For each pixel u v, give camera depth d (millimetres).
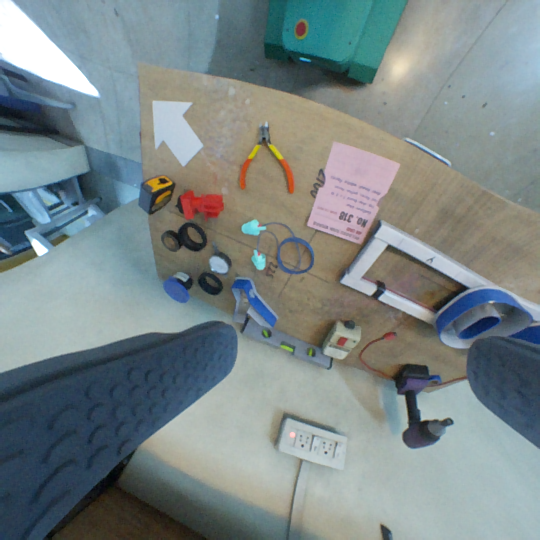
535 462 557
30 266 553
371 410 557
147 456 349
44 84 1117
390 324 461
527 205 735
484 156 689
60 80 1062
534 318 296
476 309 310
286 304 535
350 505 372
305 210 358
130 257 722
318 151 289
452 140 701
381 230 308
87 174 1548
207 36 727
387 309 436
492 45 540
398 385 559
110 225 805
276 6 542
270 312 566
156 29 760
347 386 601
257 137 303
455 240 292
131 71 904
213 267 507
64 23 874
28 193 1241
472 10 520
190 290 648
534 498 491
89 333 489
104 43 860
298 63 716
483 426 587
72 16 845
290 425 453
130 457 337
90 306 543
